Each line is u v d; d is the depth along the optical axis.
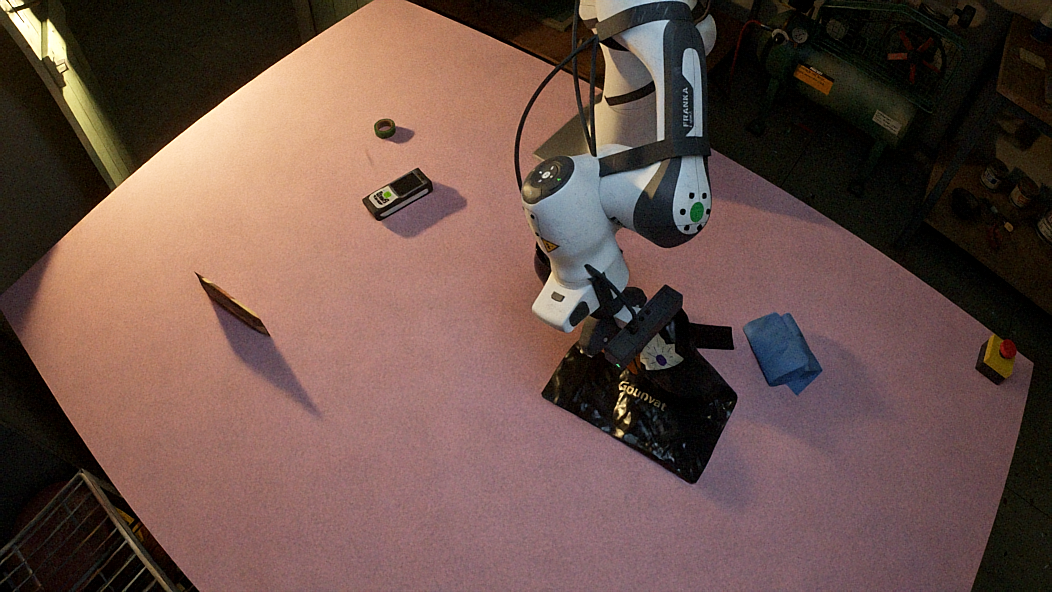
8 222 1.504
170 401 1.002
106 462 0.930
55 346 1.040
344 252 1.180
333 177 1.278
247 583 0.852
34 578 0.805
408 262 1.173
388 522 0.923
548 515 0.940
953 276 2.153
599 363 1.057
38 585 0.800
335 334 1.088
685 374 1.002
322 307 1.116
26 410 1.273
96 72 2.665
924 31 1.704
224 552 0.874
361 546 0.900
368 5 1.623
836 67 2.061
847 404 1.048
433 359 1.072
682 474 0.962
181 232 1.195
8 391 1.249
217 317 1.095
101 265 1.146
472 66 1.478
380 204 1.207
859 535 0.921
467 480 0.965
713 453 0.999
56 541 1.132
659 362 1.066
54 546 1.126
